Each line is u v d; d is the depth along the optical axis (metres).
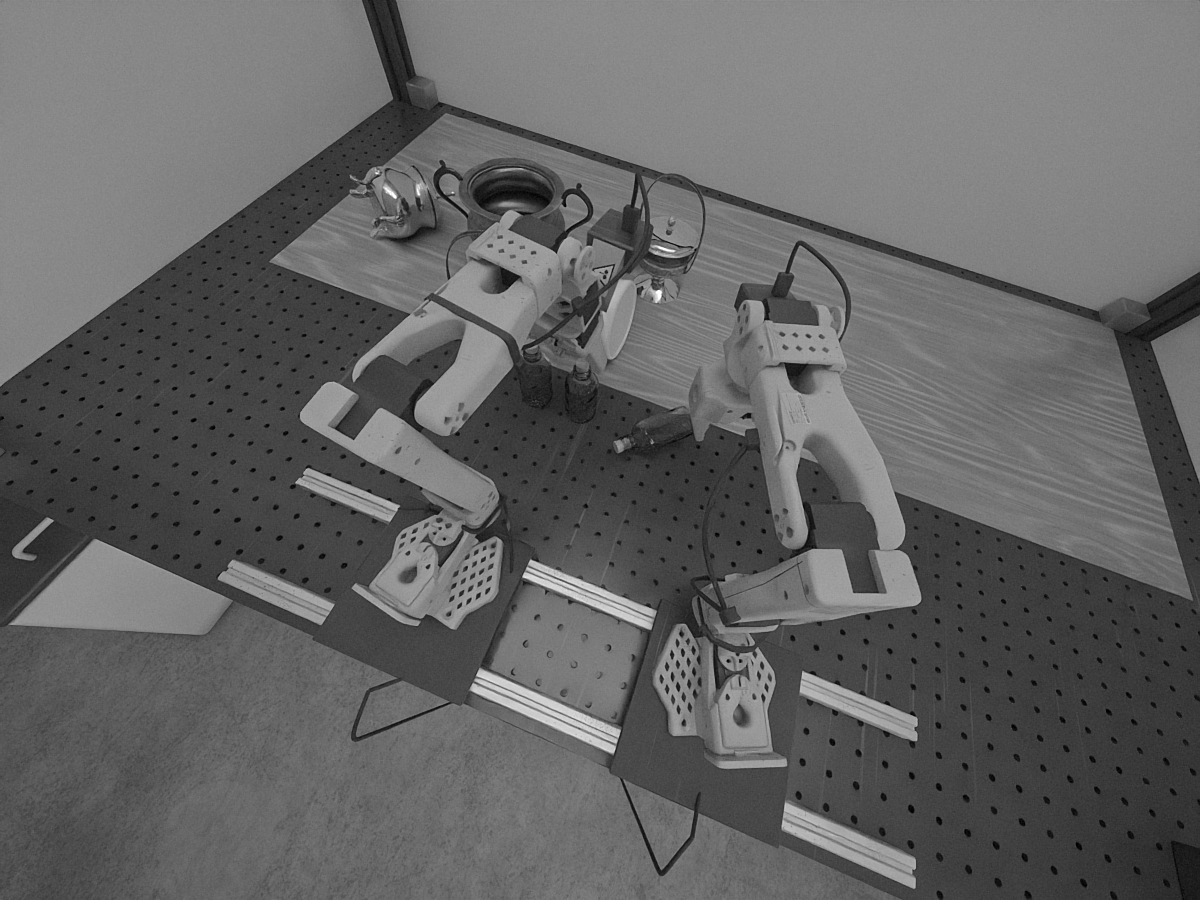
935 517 0.515
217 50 0.545
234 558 0.414
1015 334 0.675
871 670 0.423
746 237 0.724
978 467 0.549
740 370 0.294
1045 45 0.507
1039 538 0.509
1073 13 0.481
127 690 0.943
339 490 0.438
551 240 0.262
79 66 0.444
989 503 0.525
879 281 0.704
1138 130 0.537
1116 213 0.611
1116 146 0.556
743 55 0.612
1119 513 0.537
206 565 0.409
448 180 0.717
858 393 0.587
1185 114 0.513
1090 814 0.384
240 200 0.632
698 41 0.617
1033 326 0.689
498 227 0.257
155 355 0.509
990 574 0.483
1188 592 0.495
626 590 0.436
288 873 0.835
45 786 0.859
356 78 0.733
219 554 0.414
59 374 0.486
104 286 0.524
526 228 0.265
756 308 0.256
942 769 0.389
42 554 0.684
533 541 0.450
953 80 0.558
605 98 0.721
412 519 0.422
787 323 0.252
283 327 0.546
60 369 0.489
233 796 0.879
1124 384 0.647
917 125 0.608
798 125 0.657
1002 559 0.493
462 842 0.880
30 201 0.446
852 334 0.640
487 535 0.422
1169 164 0.552
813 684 0.395
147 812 0.856
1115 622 0.472
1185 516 0.546
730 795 0.344
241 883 0.822
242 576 0.392
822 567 0.185
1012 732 0.409
